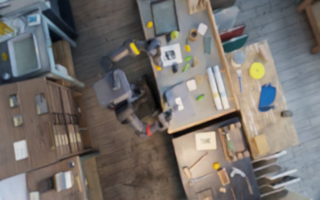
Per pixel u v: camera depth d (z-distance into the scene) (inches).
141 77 107.89
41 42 84.18
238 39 88.69
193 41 79.53
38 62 81.42
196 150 75.18
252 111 75.16
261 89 75.45
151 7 81.33
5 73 81.42
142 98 88.83
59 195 82.63
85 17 122.33
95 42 120.21
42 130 74.59
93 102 116.53
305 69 109.84
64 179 79.20
